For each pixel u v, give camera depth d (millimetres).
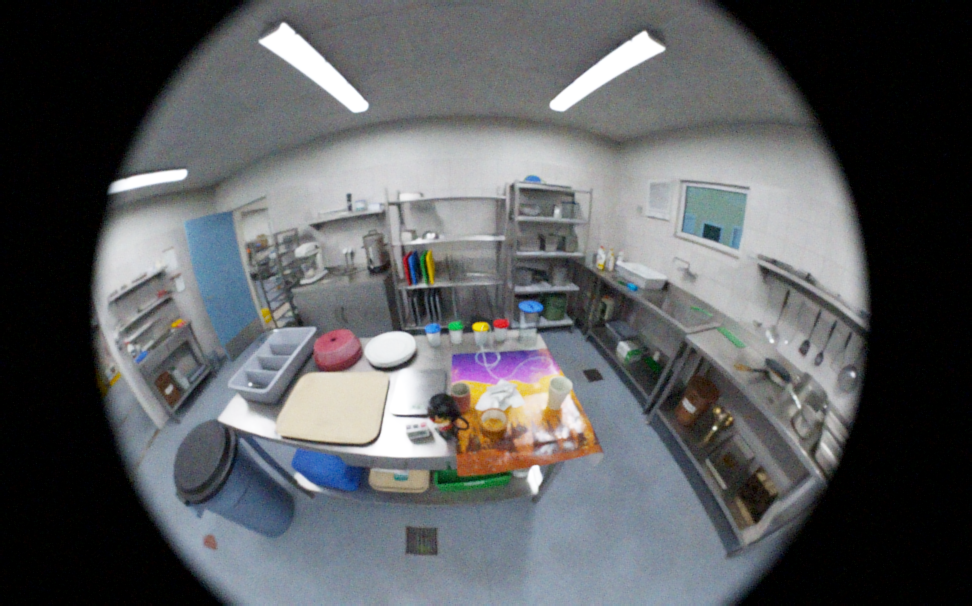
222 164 1142
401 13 397
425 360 1012
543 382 878
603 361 2283
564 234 2676
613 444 1367
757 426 714
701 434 1030
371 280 2074
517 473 1013
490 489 996
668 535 621
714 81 374
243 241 2479
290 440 543
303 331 1048
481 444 630
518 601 504
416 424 641
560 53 736
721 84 356
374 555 695
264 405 645
